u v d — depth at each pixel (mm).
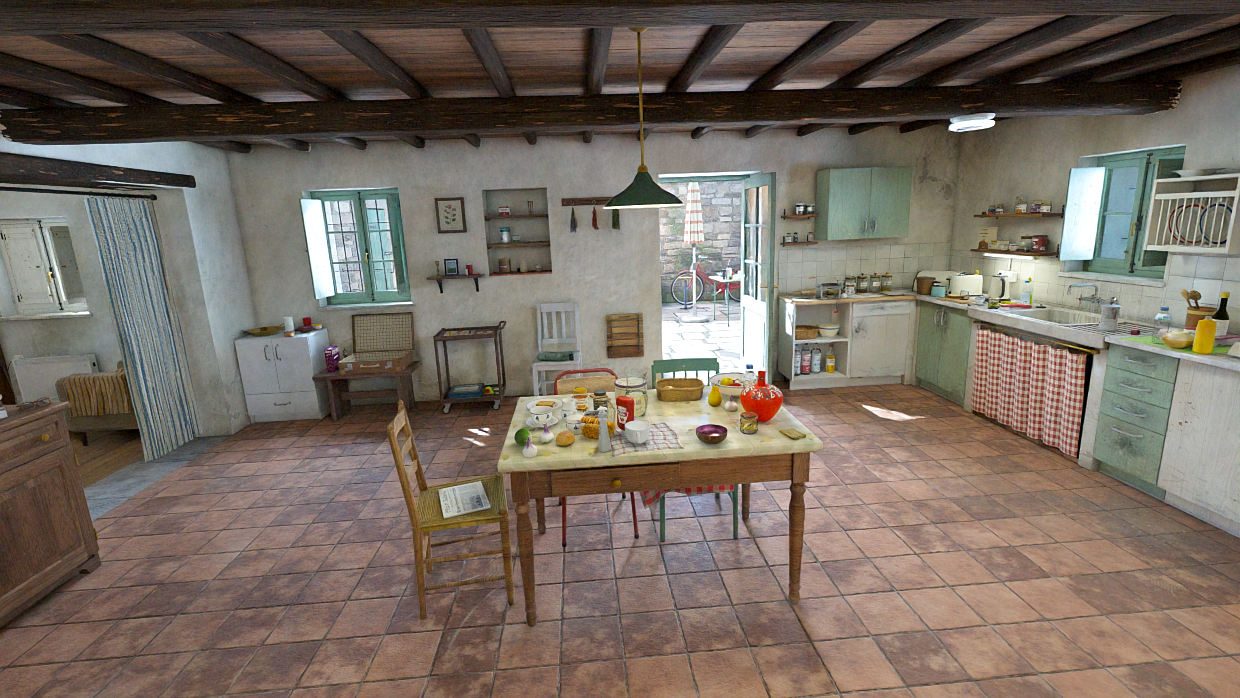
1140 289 3717
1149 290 3659
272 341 4899
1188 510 3022
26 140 3030
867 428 4381
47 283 5167
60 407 2723
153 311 4275
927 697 1950
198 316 4567
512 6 1424
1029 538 2854
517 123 3176
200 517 3402
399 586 2670
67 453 2760
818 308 5600
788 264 5500
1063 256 4201
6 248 5088
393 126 3128
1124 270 3985
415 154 5038
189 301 4538
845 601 2452
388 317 5301
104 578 2826
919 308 5234
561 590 2597
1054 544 2796
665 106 3203
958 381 4728
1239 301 3162
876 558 2743
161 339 4332
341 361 4945
